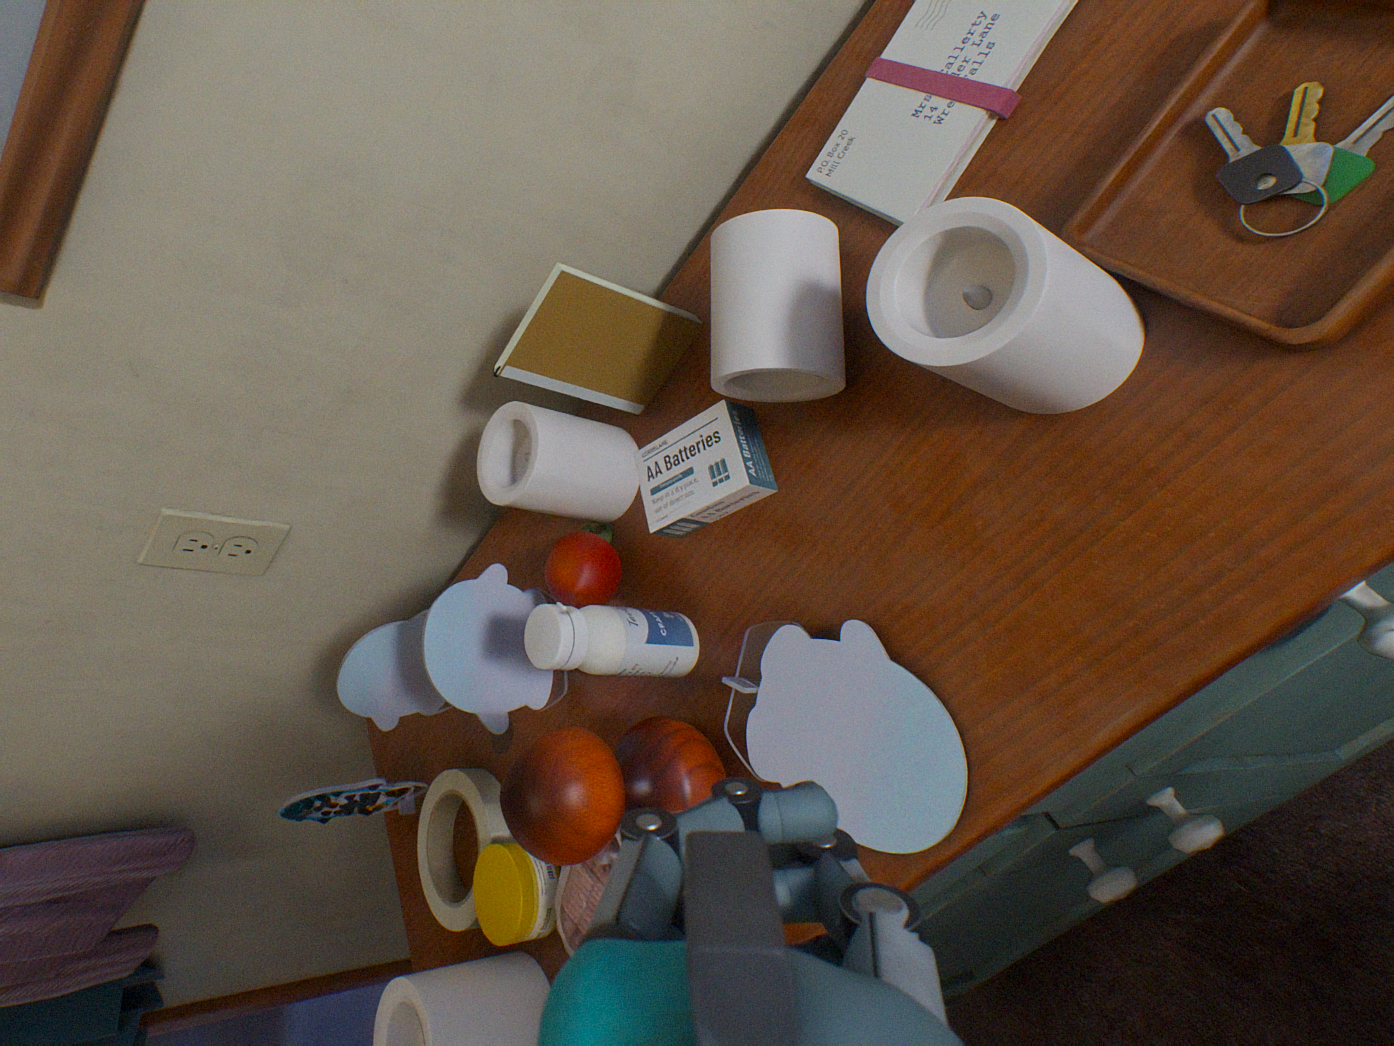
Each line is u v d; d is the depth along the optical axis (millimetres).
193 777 906
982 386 364
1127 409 369
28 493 602
